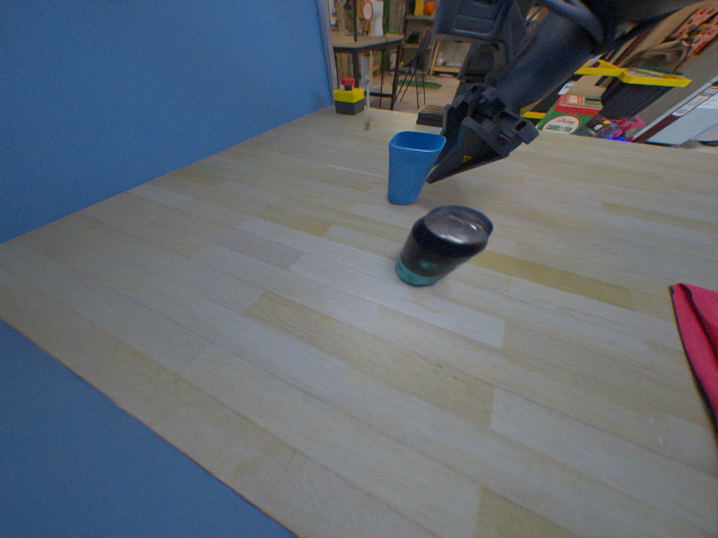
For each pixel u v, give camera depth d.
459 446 0.124
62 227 0.246
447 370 0.151
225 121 0.364
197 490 0.104
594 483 0.115
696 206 0.283
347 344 0.162
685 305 0.181
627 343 0.164
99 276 0.201
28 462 0.088
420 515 0.107
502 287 0.197
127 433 0.119
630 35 0.110
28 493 0.079
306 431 0.128
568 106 1.105
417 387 0.144
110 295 0.188
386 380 0.146
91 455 0.101
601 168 0.351
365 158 0.368
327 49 0.463
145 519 0.086
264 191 0.298
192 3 0.262
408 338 0.165
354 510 0.108
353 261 0.216
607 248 0.231
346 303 0.185
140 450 0.112
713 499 0.111
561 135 0.446
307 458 0.120
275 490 0.112
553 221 0.260
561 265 0.214
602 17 0.109
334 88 0.537
